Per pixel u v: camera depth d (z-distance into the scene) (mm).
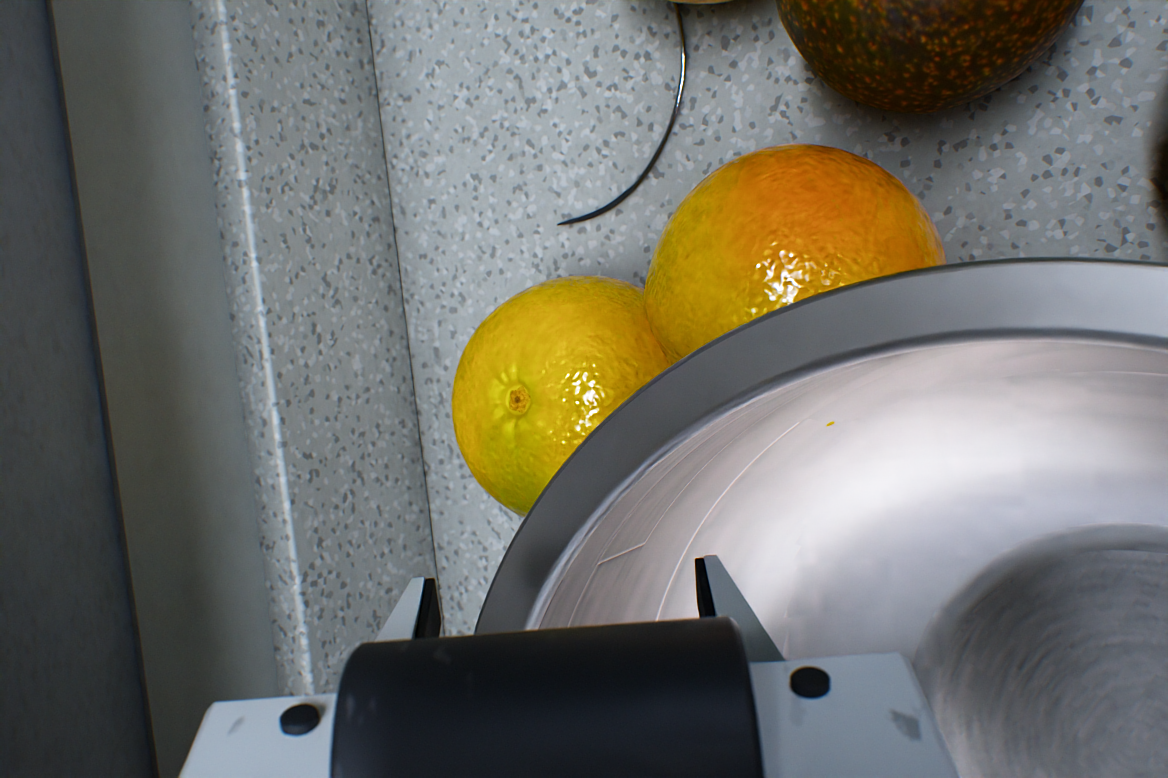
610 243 393
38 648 338
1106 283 194
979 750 343
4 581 331
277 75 400
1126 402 284
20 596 335
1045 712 331
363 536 419
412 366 447
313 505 401
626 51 382
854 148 344
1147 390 277
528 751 154
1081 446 303
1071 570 323
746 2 357
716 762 152
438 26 423
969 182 327
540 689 159
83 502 353
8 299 338
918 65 259
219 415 390
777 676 185
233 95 385
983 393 293
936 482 323
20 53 345
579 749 154
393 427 436
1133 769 320
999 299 203
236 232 390
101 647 355
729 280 286
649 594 314
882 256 282
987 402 297
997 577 334
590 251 398
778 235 282
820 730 173
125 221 366
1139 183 304
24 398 340
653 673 160
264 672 399
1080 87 309
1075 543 322
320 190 413
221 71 385
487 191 419
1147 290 191
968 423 305
